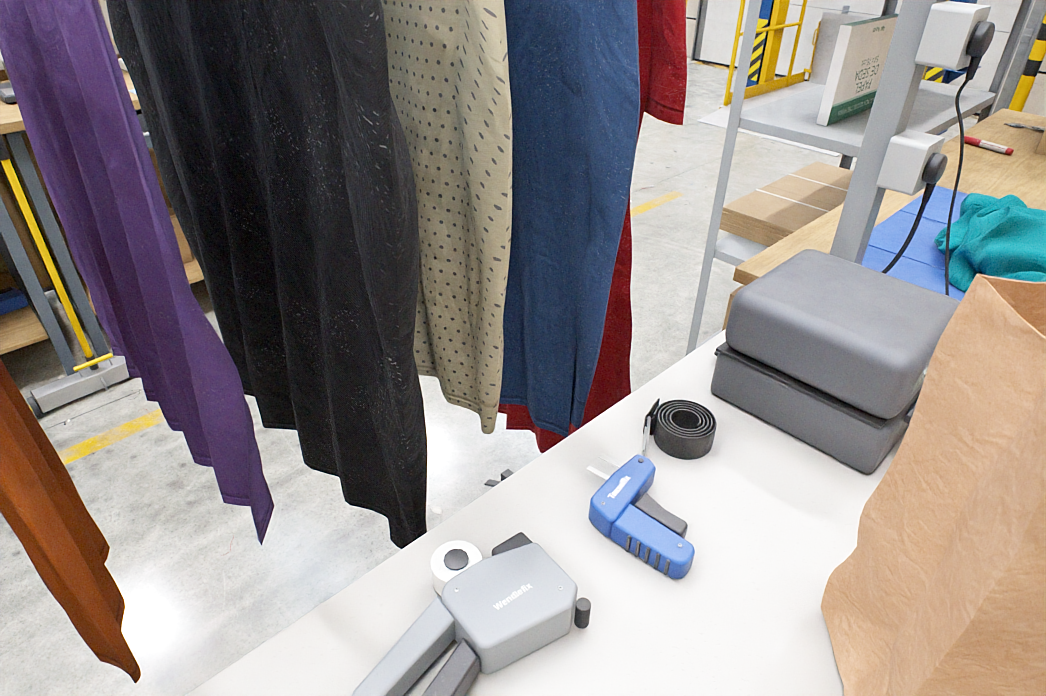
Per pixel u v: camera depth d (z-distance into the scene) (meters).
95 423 2.154
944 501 0.431
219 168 0.663
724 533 0.680
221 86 0.589
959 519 0.419
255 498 0.582
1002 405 0.382
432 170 0.679
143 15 0.661
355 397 0.681
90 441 2.082
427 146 0.664
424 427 0.681
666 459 0.770
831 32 5.905
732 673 0.555
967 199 1.234
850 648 0.548
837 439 0.754
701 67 6.980
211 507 1.864
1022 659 0.368
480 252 0.681
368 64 0.440
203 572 1.683
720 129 5.050
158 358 0.684
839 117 1.819
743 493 0.726
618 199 0.718
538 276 0.856
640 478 0.703
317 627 0.586
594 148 0.703
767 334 0.768
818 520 0.695
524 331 0.940
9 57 0.659
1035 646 0.360
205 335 0.492
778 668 0.558
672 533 0.644
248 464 0.553
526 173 0.792
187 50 0.629
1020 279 1.041
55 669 1.457
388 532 1.801
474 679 0.536
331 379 0.679
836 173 2.453
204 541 1.764
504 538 0.672
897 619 0.490
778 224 2.050
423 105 0.640
